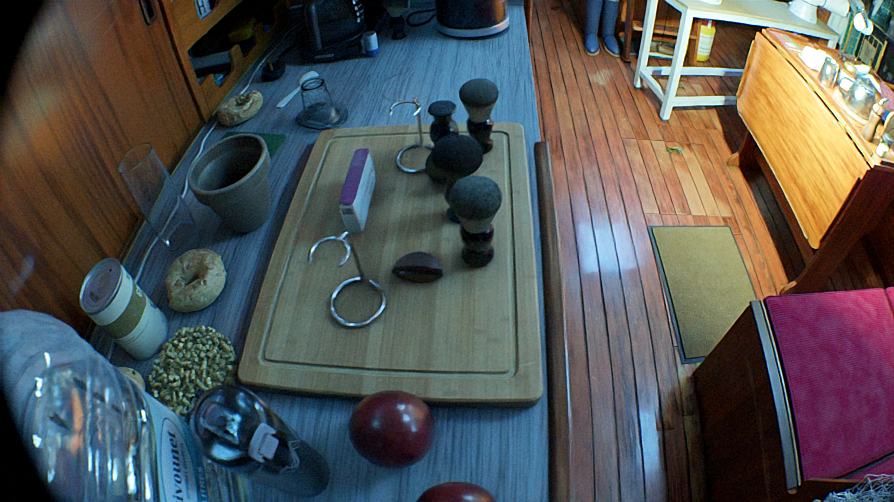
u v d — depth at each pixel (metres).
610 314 1.479
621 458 1.162
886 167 0.880
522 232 0.505
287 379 0.396
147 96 0.545
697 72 2.323
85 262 0.433
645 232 1.703
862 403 0.735
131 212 0.538
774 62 1.359
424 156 0.593
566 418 0.385
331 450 0.373
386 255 0.490
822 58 1.185
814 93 1.146
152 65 0.542
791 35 1.404
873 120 0.899
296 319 0.439
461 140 0.443
